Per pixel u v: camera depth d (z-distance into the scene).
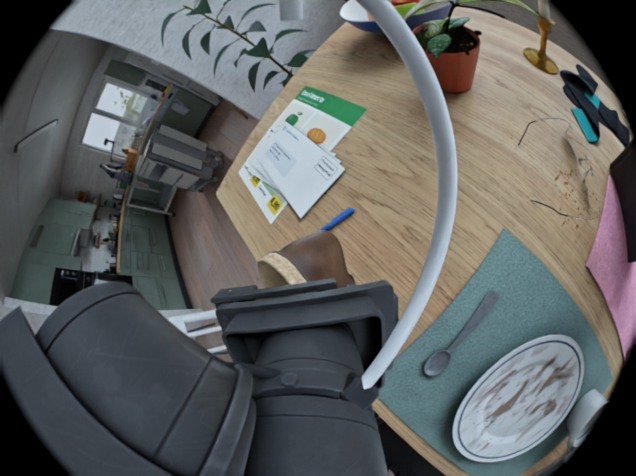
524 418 0.085
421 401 0.189
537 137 0.136
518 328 0.140
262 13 0.569
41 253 0.866
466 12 0.162
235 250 1.691
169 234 2.826
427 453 0.155
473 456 0.101
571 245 0.106
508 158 0.169
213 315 0.560
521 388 0.110
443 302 0.206
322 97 0.362
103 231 2.268
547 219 0.133
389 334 0.110
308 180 0.343
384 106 0.282
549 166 0.128
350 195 0.300
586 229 0.087
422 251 0.231
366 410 0.053
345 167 0.311
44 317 0.504
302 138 0.368
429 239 0.228
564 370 0.069
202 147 1.820
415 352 0.211
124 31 0.255
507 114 0.163
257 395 0.058
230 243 1.751
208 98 2.458
